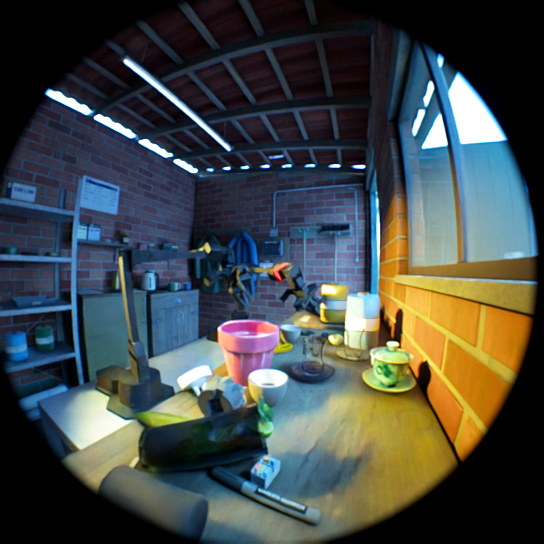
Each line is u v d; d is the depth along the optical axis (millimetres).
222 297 2963
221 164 3038
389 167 881
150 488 147
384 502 167
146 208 2379
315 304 787
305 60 1107
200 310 3109
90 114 1625
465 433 212
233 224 2910
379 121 976
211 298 3034
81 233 1592
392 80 594
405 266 782
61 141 1413
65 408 452
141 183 2285
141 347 553
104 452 223
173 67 1170
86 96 1478
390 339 769
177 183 2829
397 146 785
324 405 381
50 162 1360
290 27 878
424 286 450
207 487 200
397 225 797
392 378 396
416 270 663
